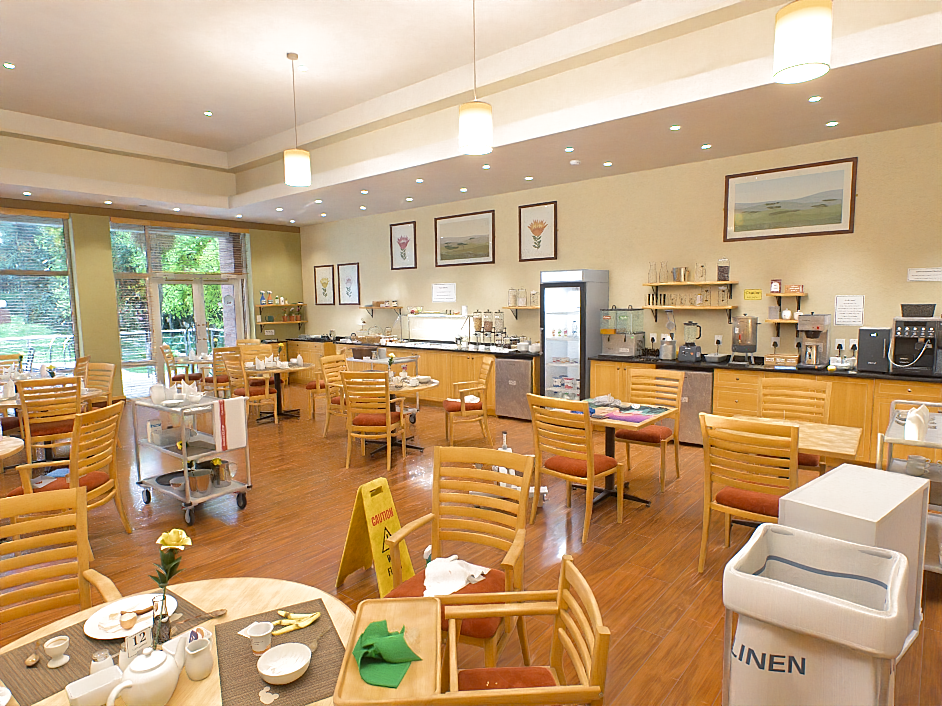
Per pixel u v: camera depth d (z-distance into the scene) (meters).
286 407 8.623
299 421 7.611
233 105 6.863
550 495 4.628
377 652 1.356
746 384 5.636
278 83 6.191
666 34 4.608
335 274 10.769
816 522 2.290
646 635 2.705
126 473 5.409
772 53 4.225
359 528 3.203
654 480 4.961
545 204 7.618
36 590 1.987
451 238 8.781
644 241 6.810
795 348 5.875
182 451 4.226
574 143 5.490
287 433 6.934
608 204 7.064
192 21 4.793
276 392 7.457
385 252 9.803
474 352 7.786
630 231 6.911
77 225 8.471
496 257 8.265
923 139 5.067
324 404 8.821
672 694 2.303
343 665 1.346
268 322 10.836
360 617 1.564
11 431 5.590
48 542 2.019
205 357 9.281
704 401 5.902
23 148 7.237
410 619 1.552
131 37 5.064
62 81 6.040
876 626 1.422
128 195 7.924
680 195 6.486
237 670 1.393
